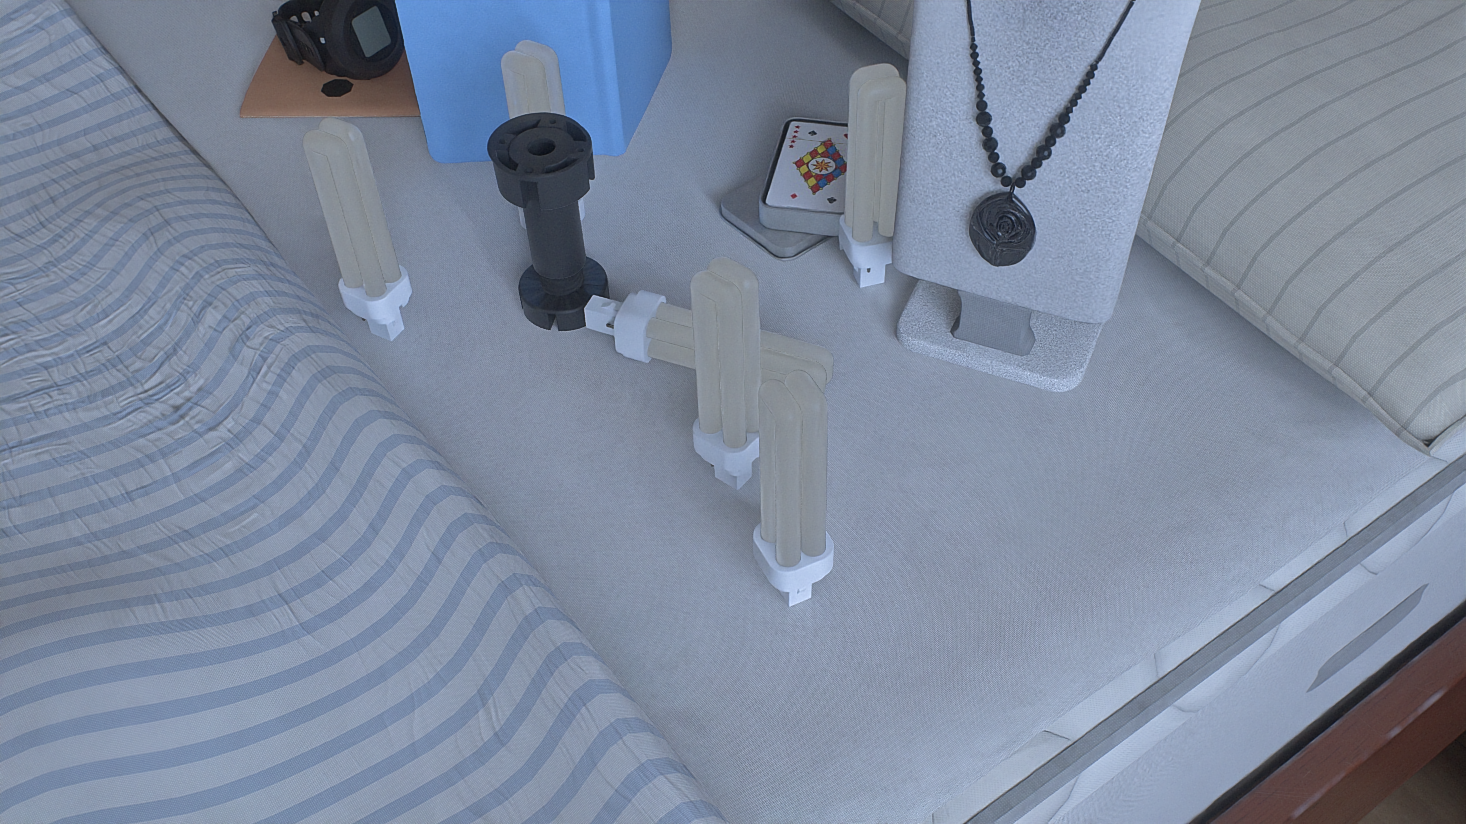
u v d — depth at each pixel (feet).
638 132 3.267
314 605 2.369
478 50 2.997
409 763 2.168
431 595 2.297
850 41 3.494
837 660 2.287
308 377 2.532
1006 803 2.137
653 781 1.934
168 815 2.034
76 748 2.024
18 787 1.945
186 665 2.219
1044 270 2.538
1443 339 2.388
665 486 2.551
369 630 2.327
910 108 2.479
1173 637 2.312
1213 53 2.820
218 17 3.654
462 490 2.321
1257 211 2.590
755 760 2.163
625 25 3.064
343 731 2.209
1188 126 2.709
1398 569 2.595
